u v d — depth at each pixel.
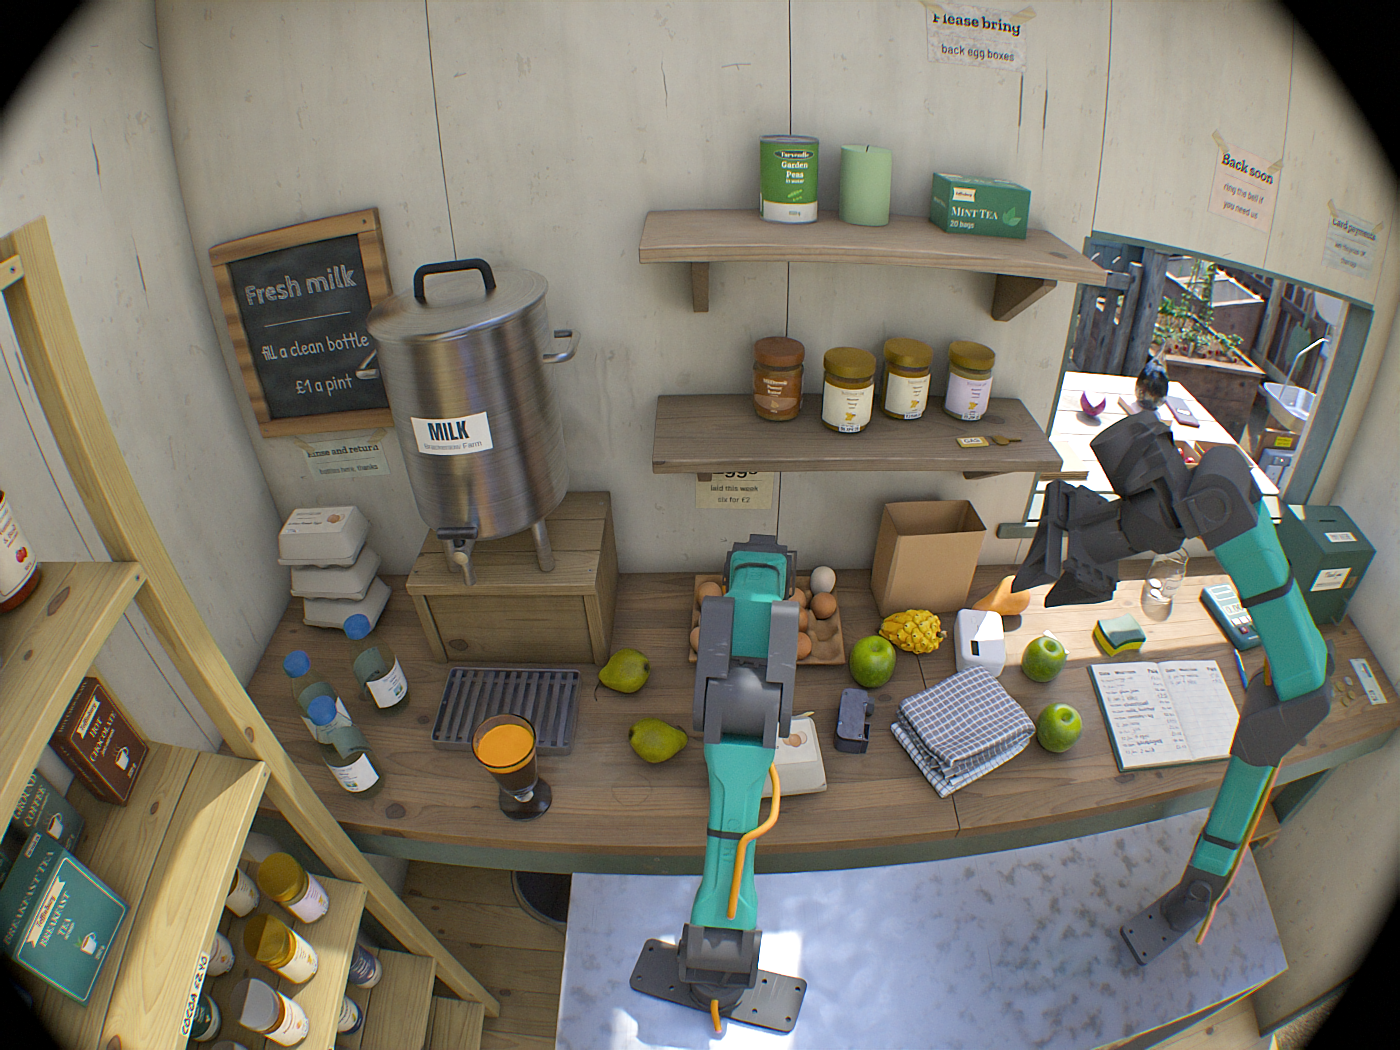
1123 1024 0.592
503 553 1.091
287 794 0.740
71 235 0.617
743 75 0.795
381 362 0.817
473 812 0.937
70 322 0.397
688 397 1.088
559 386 1.094
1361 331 0.916
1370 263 0.809
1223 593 1.156
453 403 0.811
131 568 0.498
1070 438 1.473
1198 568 1.257
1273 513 1.236
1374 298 0.853
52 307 0.372
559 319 1.023
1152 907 0.701
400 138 0.838
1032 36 0.716
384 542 1.294
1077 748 0.961
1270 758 0.490
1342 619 1.024
